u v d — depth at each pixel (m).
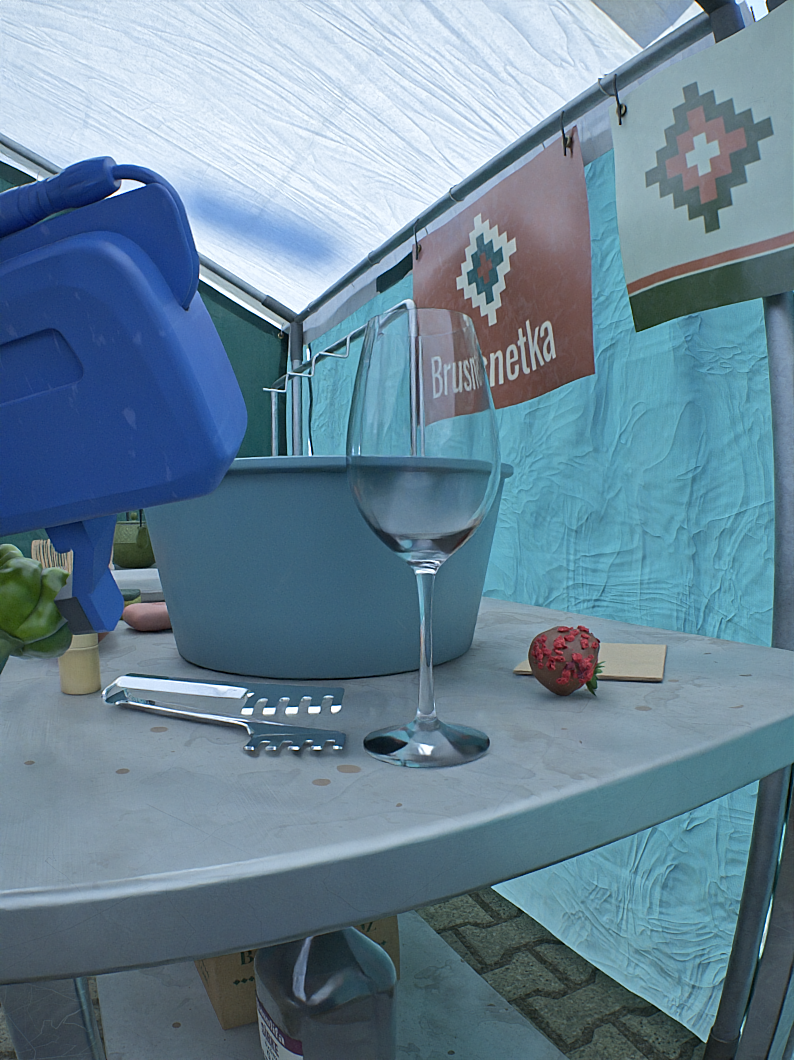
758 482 0.848
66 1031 0.215
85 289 0.145
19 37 1.393
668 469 1.015
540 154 1.134
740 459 0.872
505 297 1.268
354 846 0.246
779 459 0.753
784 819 0.790
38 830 0.243
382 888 0.249
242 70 1.322
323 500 0.473
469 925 1.361
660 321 0.914
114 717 0.403
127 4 1.207
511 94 1.127
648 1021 0.977
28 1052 0.208
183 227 0.153
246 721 0.397
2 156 2.208
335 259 2.009
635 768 0.309
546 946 1.255
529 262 1.174
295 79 1.300
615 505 1.120
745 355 0.850
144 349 0.153
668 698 0.420
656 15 0.828
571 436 1.244
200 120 1.539
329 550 0.482
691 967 0.909
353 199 1.662
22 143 2.050
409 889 0.254
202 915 0.219
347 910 0.242
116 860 0.225
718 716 0.373
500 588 1.470
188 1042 0.783
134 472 0.171
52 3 1.251
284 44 1.212
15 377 0.160
